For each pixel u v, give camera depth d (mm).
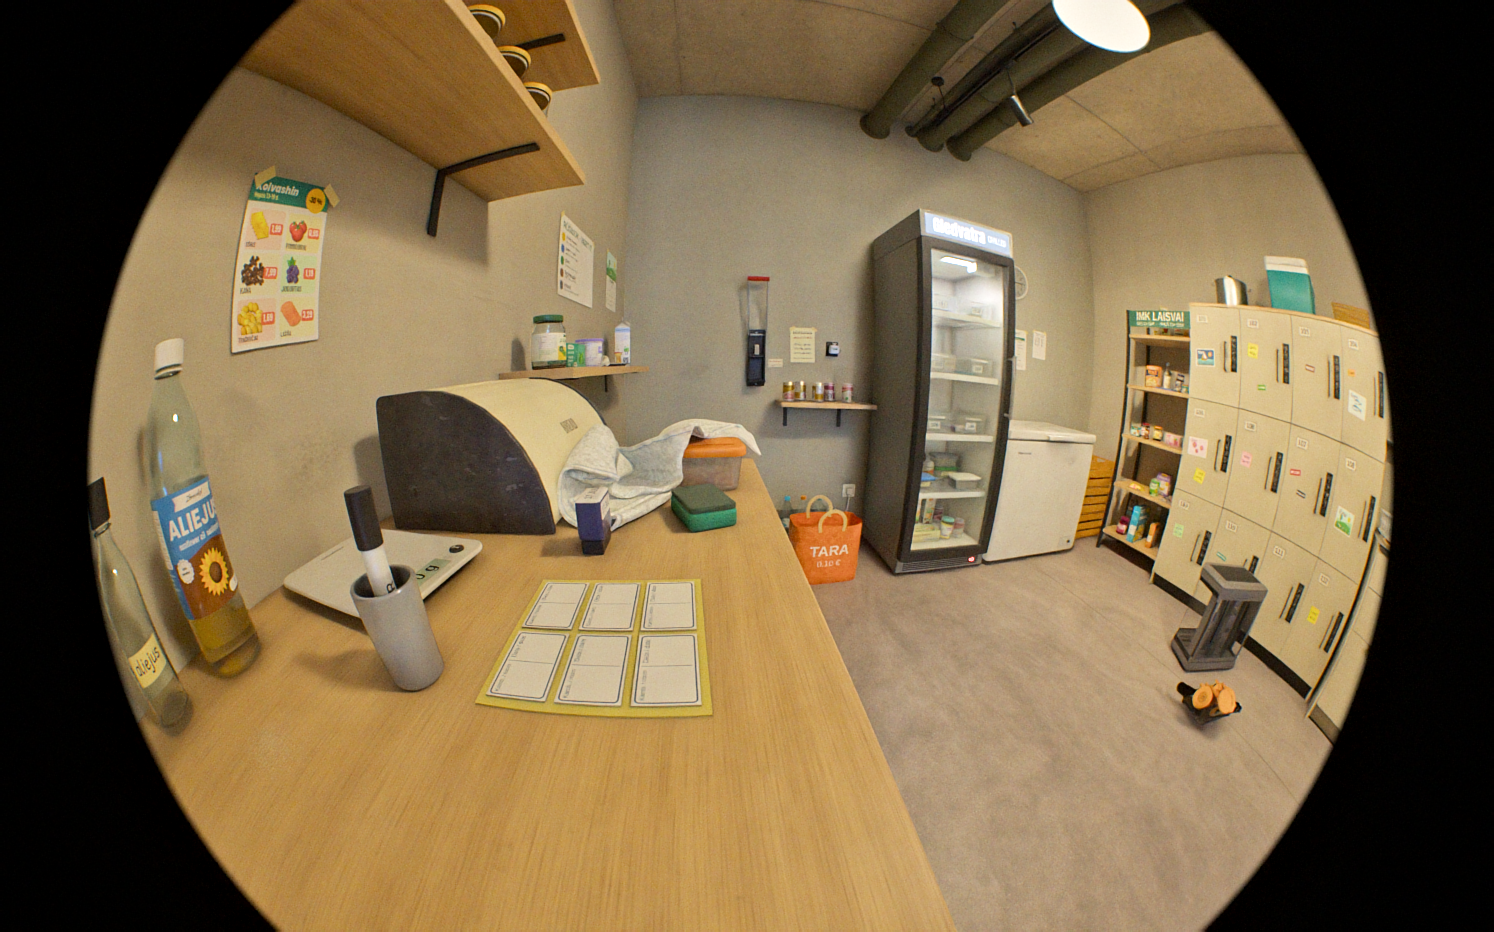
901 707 1185
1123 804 509
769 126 1925
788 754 179
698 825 136
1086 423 2622
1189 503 1337
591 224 1418
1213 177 669
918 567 2088
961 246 1609
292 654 161
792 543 2046
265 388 218
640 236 2086
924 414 1824
